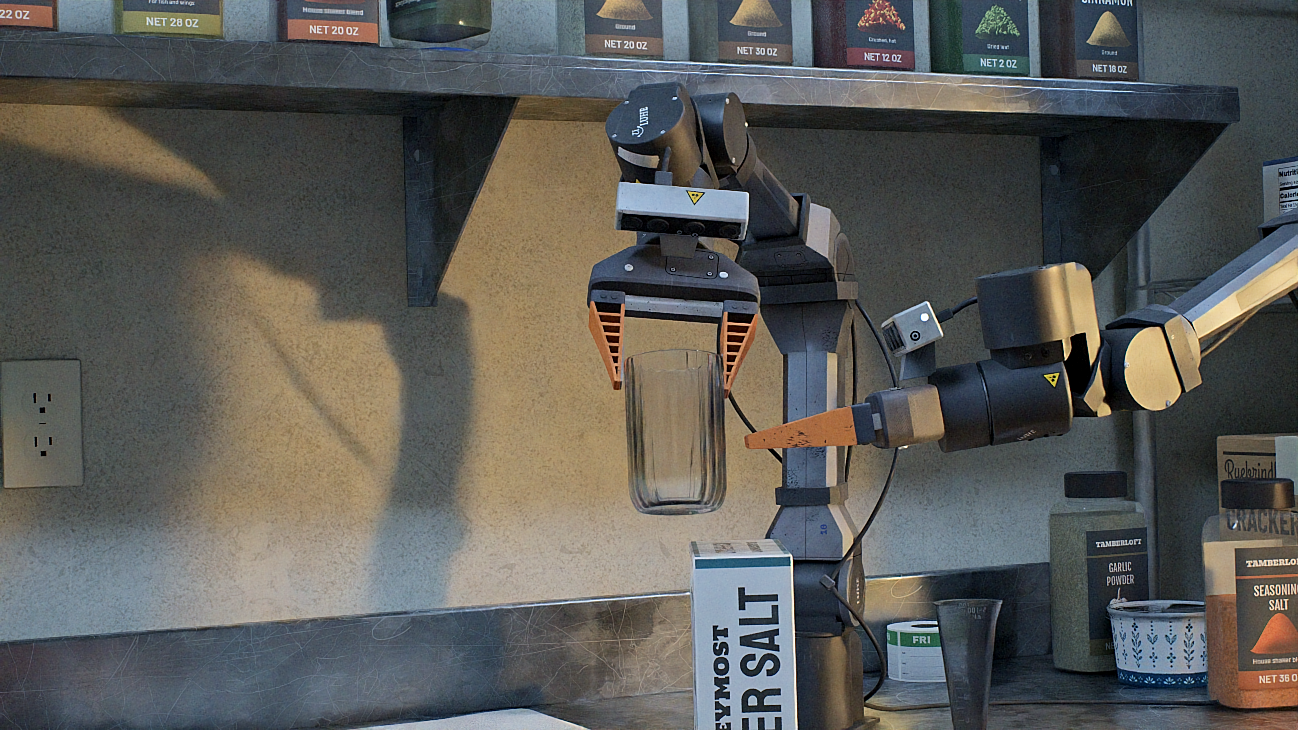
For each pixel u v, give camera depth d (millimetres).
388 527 1874
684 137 1358
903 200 2117
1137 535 1996
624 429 1977
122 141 1780
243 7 1828
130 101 1746
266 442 1828
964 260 2147
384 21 1883
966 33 1914
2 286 1734
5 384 1729
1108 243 2120
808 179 2070
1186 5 2280
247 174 1826
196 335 1803
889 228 2109
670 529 1995
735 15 1808
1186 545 2263
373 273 1873
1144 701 1786
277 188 1837
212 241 1811
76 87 1660
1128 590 1989
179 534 1793
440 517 1896
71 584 1753
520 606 1884
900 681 1972
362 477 1865
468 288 1912
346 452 1859
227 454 1813
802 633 1684
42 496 1745
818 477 1703
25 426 1735
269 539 1827
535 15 1947
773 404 2047
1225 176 2298
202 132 1810
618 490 1973
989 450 2155
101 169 1772
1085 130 2149
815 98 1733
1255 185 2316
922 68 2130
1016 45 1935
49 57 1466
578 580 1953
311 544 1843
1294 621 1741
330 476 1852
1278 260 1349
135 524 1777
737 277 1340
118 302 1775
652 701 1892
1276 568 1739
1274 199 2044
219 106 1791
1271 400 2319
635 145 1346
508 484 1925
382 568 1871
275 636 1785
